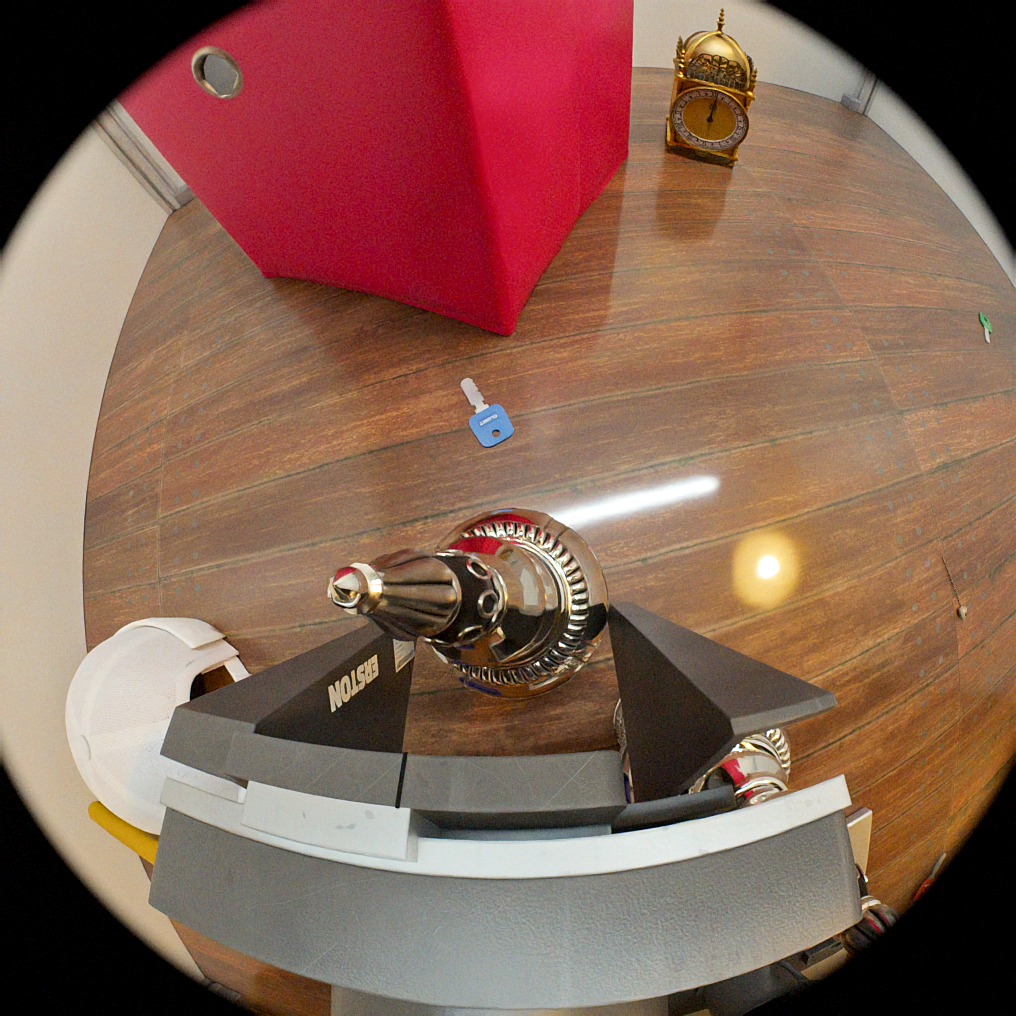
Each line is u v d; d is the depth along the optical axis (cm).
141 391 32.1
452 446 26.1
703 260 27.5
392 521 25.4
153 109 10.8
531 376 26.6
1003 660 16.6
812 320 25.4
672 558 23.0
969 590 19.0
